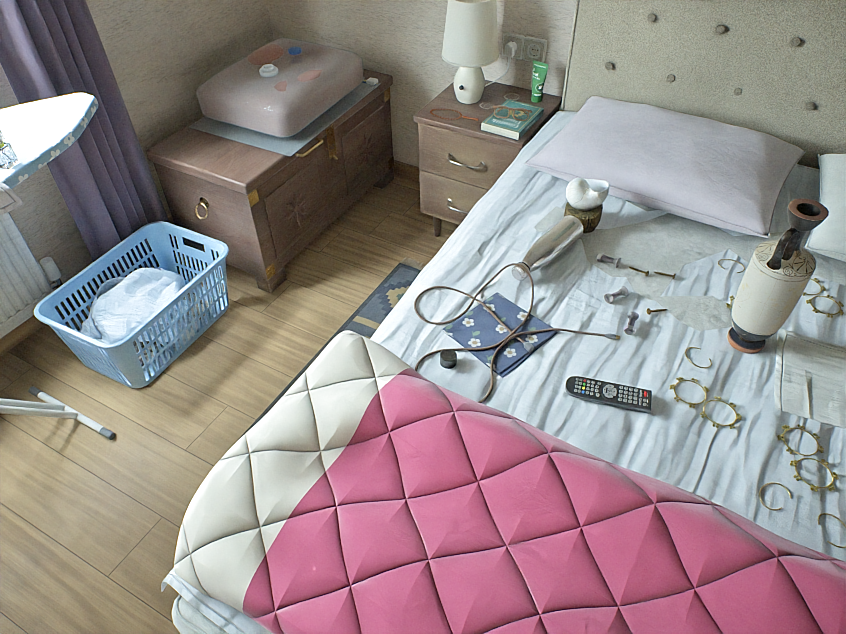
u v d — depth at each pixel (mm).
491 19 2145
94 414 2087
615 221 1817
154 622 1622
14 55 1866
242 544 1047
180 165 2231
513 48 2350
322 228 2633
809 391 1374
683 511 1053
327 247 2679
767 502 1197
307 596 1004
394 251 2652
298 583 1018
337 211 2690
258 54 2450
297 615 988
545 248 1638
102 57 2068
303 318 2383
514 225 1811
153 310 2158
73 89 2051
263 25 2857
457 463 1138
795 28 1839
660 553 1018
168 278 2294
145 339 2164
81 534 1793
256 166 2198
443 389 1292
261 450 1138
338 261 2613
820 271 1649
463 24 2135
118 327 2117
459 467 1136
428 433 1165
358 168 2711
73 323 2385
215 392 2142
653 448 1284
